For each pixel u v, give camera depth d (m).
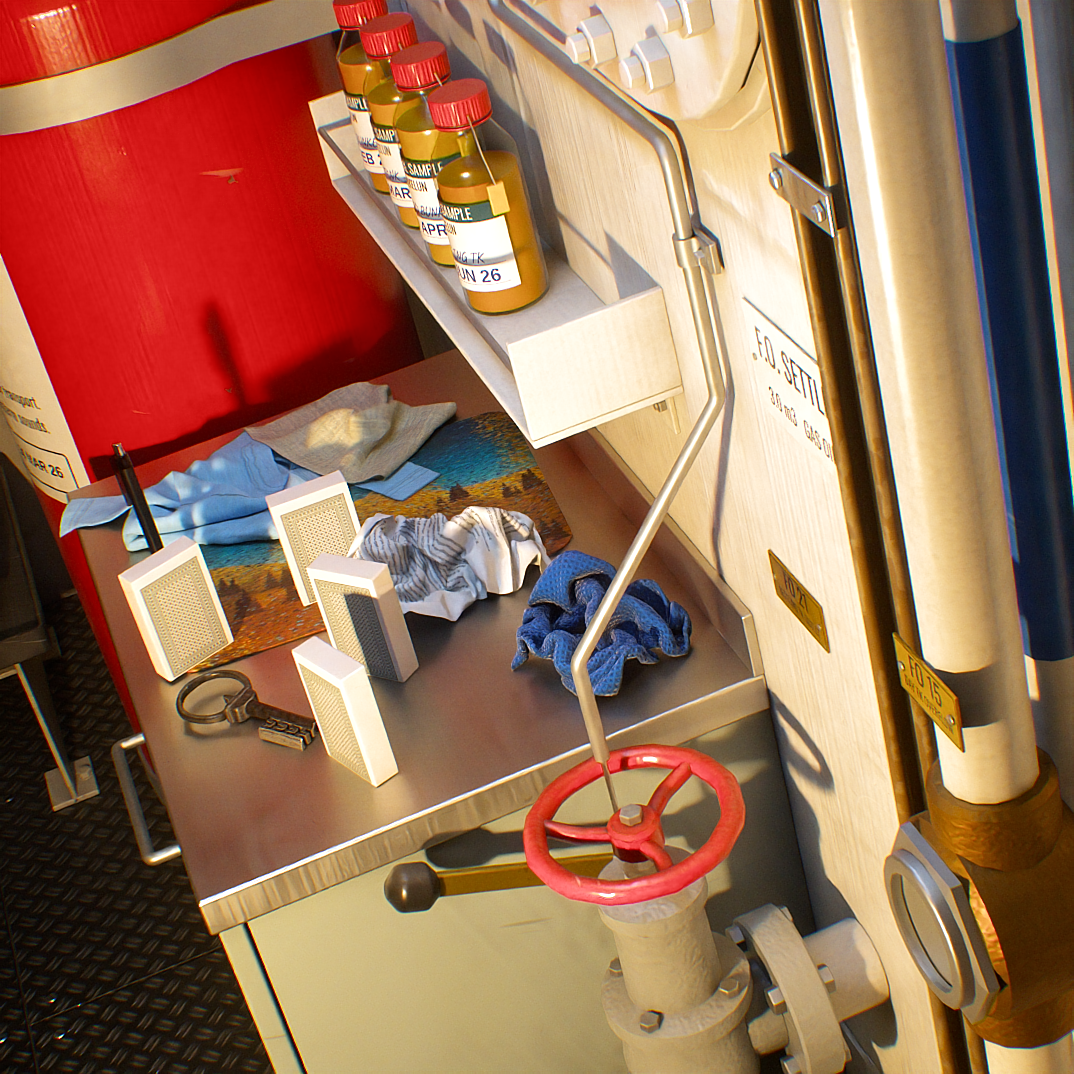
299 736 1.507
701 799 1.499
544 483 1.727
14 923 2.843
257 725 1.545
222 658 1.623
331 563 1.529
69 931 2.804
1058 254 0.810
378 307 2.036
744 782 1.505
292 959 1.447
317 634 1.625
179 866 2.864
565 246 1.563
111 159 1.818
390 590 1.518
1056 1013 0.891
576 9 1.202
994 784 0.832
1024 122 0.744
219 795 1.486
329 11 1.823
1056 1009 0.890
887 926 1.398
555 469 1.746
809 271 0.882
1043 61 0.765
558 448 1.772
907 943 0.906
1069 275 0.807
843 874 1.457
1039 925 0.843
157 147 1.823
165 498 1.808
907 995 1.413
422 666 1.559
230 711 1.548
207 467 1.830
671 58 1.071
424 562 1.627
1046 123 0.780
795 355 1.145
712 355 1.259
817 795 1.447
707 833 1.515
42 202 1.839
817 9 0.786
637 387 1.380
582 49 1.154
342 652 1.566
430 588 1.618
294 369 1.965
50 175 1.824
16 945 2.805
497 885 1.410
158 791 2.296
